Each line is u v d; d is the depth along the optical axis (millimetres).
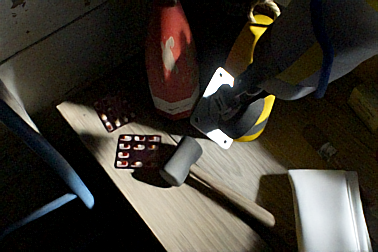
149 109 765
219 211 650
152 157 706
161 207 654
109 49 932
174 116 725
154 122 748
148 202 659
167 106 698
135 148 716
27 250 1311
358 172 691
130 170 692
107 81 803
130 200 661
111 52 945
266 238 626
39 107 887
